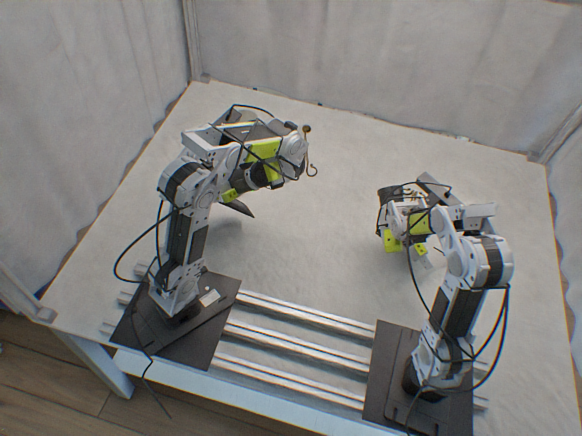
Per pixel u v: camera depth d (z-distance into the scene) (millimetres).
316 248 1131
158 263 776
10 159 803
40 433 1499
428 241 1176
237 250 1107
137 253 1078
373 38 1264
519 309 1072
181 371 1437
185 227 748
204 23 1366
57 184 963
